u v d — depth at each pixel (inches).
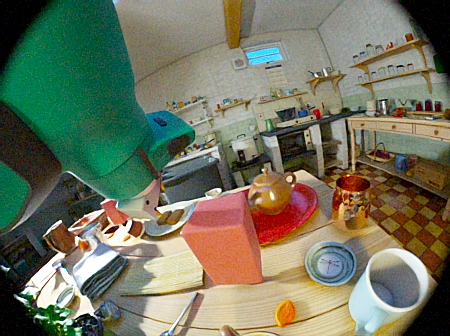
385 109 32.79
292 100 77.12
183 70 76.54
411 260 2.01
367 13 19.23
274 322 4.88
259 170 94.11
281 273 8.04
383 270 3.38
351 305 3.40
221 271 6.20
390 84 30.64
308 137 66.15
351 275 4.81
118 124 2.77
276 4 37.47
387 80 31.29
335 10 33.56
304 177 20.21
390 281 2.84
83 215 109.67
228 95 80.35
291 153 69.72
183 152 82.79
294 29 59.90
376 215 30.42
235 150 74.69
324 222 10.70
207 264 6.15
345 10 28.28
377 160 44.73
